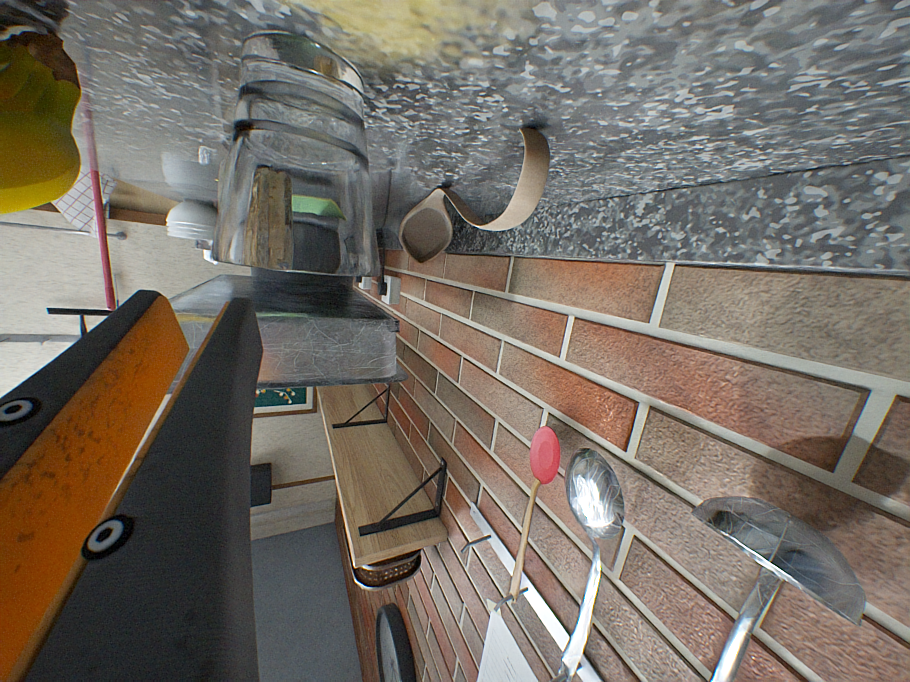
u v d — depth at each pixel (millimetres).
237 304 63
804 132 161
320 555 2128
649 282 327
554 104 163
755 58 116
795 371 235
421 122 204
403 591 1001
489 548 582
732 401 266
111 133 315
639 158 219
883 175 177
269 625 1705
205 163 398
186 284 1666
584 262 398
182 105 223
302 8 118
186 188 650
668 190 277
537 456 431
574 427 415
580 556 402
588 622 360
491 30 118
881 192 178
